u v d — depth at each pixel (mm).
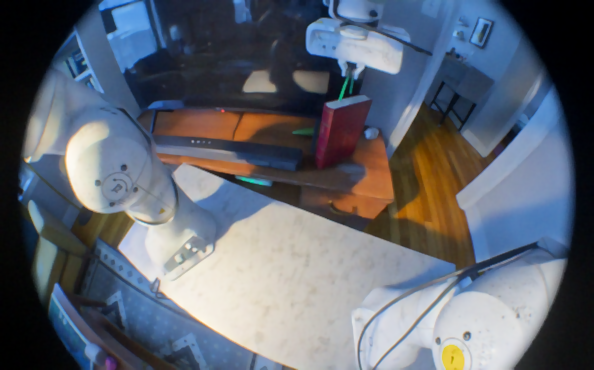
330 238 452
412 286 378
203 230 387
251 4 334
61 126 97
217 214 474
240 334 313
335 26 240
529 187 594
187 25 380
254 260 411
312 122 787
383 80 670
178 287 355
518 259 85
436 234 1122
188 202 342
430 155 1622
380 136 762
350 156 673
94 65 427
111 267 840
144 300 774
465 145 1840
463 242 1078
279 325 331
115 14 265
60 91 70
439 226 1159
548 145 414
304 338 316
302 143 701
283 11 348
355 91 523
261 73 527
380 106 783
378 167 649
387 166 655
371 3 169
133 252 385
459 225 1164
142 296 785
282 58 474
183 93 623
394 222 1175
